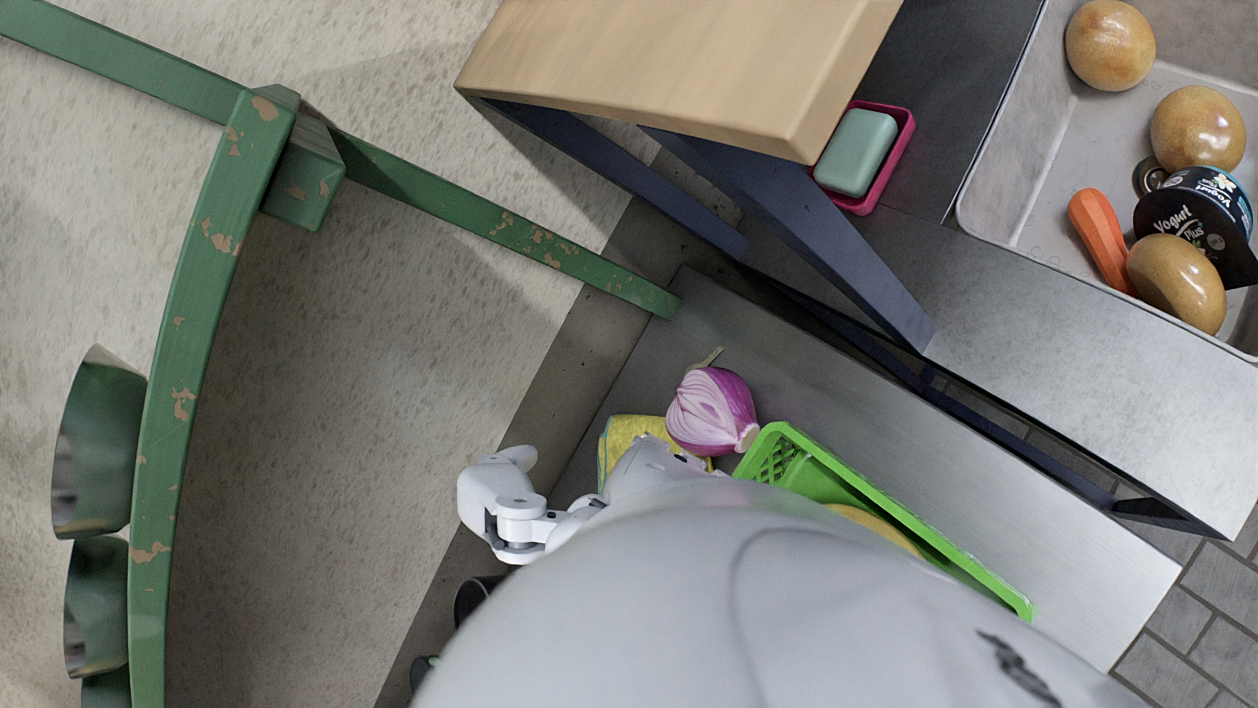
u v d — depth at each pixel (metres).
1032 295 0.329
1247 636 0.508
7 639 0.246
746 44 0.135
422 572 0.512
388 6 0.282
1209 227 0.261
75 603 0.172
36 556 0.257
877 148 0.421
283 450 0.371
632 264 0.492
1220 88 0.303
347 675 0.514
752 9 0.137
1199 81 0.320
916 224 0.408
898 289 0.308
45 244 0.211
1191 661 0.569
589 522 0.103
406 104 0.320
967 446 0.300
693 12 0.157
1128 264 0.318
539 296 0.451
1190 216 0.273
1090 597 0.223
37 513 0.251
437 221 0.370
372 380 0.394
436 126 0.338
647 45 0.169
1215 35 0.275
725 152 0.185
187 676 0.384
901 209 0.420
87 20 0.164
